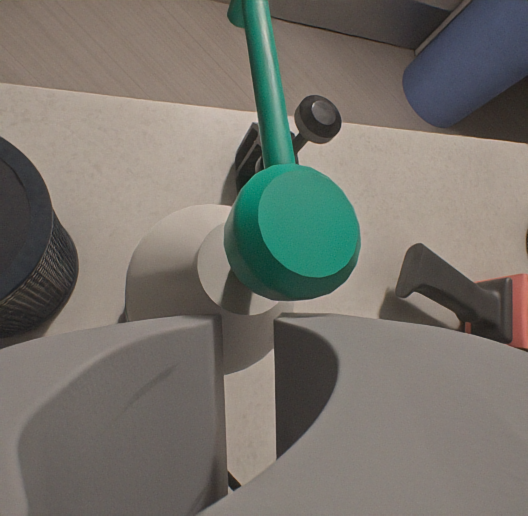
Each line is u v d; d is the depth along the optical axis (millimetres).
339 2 1760
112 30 1464
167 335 57
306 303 299
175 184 283
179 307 121
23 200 151
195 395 65
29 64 1308
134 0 1538
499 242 408
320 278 72
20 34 1323
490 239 404
